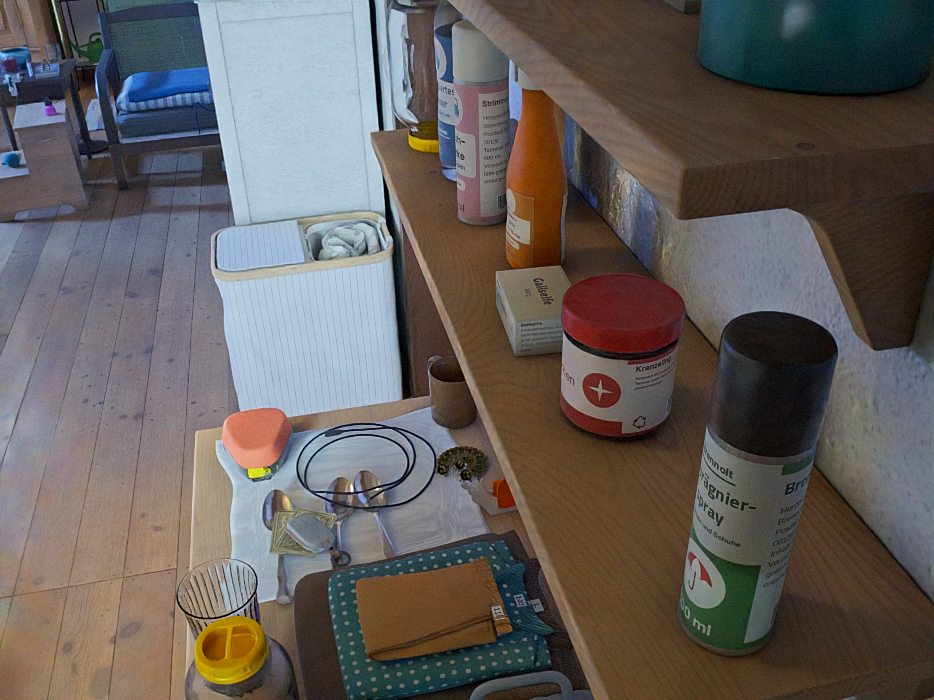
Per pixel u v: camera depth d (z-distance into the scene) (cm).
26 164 441.1
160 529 253.1
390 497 131.6
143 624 224.1
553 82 40.4
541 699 90.5
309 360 275.1
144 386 314.1
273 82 262.6
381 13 252.0
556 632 103.1
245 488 133.9
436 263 89.3
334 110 271.1
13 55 462.2
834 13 33.0
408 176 109.2
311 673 98.4
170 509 260.0
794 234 60.9
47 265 396.7
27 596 232.5
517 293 76.5
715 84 36.3
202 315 355.4
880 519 55.7
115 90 491.7
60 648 218.0
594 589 53.0
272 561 121.2
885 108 33.3
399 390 292.1
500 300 79.0
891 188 30.9
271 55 258.4
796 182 29.9
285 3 251.2
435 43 99.9
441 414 143.9
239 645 88.4
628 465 62.5
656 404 63.4
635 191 87.7
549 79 40.9
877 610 51.1
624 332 59.2
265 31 254.6
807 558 54.7
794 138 30.7
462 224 97.0
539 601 107.3
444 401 142.1
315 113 270.3
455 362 147.0
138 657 215.5
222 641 88.9
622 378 61.3
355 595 104.8
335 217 286.9
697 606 48.2
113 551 246.0
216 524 127.6
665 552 55.4
